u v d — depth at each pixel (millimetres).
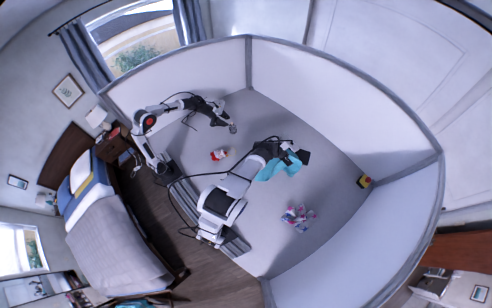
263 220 642
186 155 794
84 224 564
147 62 409
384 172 600
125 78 395
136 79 466
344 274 241
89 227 580
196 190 704
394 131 426
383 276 115
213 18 774
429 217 132
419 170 349
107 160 1171
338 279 233
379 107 426
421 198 237
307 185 722
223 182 325
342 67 427
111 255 506
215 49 601
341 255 370
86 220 589
